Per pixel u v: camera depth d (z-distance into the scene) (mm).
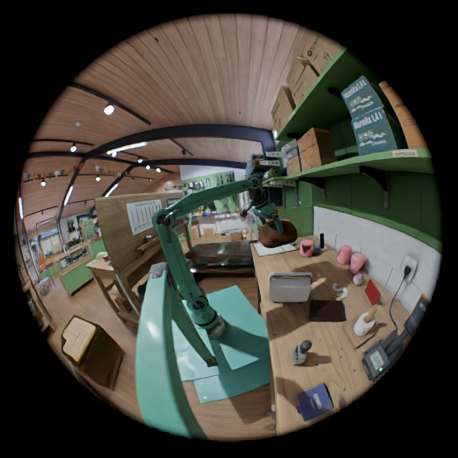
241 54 325
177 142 2431
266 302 459
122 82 364
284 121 596
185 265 410
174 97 882
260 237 587
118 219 863
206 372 291
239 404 293
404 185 141
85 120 586
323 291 422
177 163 4078
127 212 979
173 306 206
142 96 716
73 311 796
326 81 151
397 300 138
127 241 950
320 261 638
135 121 1230
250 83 672
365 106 96
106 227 726
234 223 4530
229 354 379
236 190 442
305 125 542
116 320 1055
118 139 1675
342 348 159
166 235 372
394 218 227
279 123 678
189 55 313
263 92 773
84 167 2153
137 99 738
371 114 92
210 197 413
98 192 4109
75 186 2398
